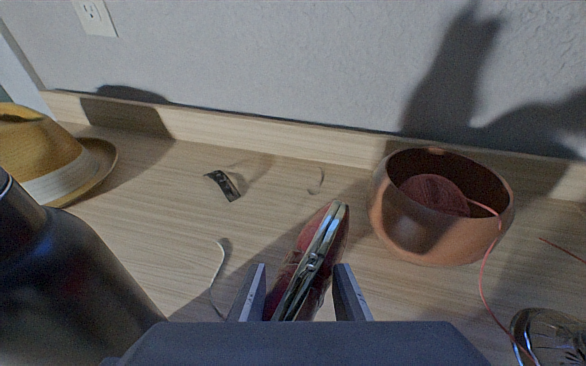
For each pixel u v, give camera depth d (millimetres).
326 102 451
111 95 555
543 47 333
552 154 418
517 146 423
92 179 426
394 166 358
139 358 63
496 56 351
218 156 497
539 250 343
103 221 359
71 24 469
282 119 494
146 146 517
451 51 360
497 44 343
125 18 438
